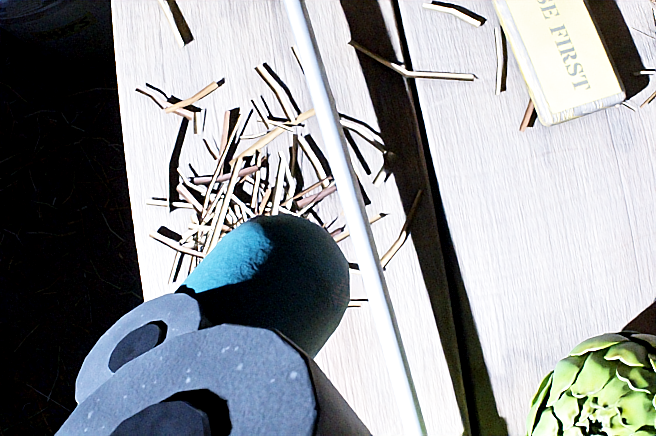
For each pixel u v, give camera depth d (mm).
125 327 143
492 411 381
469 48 401
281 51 404
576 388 303
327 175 396
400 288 389
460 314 388
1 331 1158
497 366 383
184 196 396
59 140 1186
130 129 403
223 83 403
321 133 399
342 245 392
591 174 392
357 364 386
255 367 51
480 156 395
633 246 387
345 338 388
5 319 1159
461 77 398
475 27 400
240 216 393
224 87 403
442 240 407
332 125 372
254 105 398
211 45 406
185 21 408
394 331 362
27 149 1185
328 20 405
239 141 400
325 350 387
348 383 385
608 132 394
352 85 401
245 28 406
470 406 394
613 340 313
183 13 408
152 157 400
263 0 407
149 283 394
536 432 313
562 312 385
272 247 144
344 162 370
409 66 415
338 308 149
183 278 393
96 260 1164
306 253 146
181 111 400
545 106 383
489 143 395
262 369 50
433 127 397
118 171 1177
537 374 382
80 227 1170
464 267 389
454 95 398
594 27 386
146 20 409
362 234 366
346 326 388
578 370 307
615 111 395
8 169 1185
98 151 1182
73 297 1159
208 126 401
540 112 386
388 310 363
